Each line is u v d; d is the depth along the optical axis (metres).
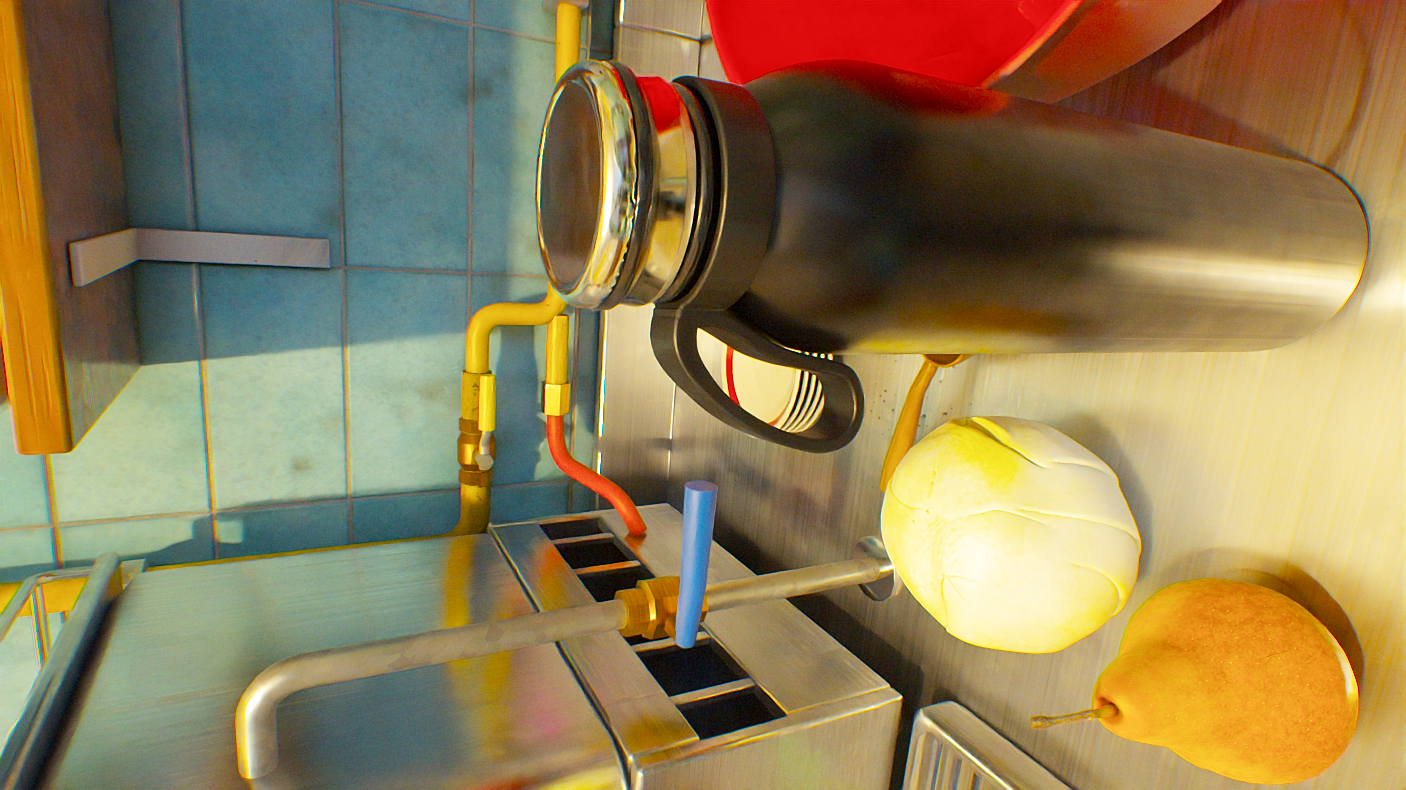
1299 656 0.257
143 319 0.568
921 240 0.170
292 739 0.371
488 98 0.643
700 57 0.701
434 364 0.675
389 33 0.598
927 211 0.168
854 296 0.173
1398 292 0.266
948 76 0.376
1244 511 0.312
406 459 0.683
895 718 0.451
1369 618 0.277
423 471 0.693
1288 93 0.293
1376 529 0.274
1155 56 0.337
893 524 0.354
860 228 0.165
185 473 0.605
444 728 0.388
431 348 0.670
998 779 0.391
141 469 0.590
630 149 0.145
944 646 0.462
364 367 0.648
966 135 0.175
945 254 0.174
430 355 0.671
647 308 0.736
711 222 0.159
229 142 0.567
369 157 0.612
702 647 0.656
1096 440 0.369
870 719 0.440
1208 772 0.329
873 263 0.169
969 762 0.408
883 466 0.482
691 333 0.176
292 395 0.627
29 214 0.354
